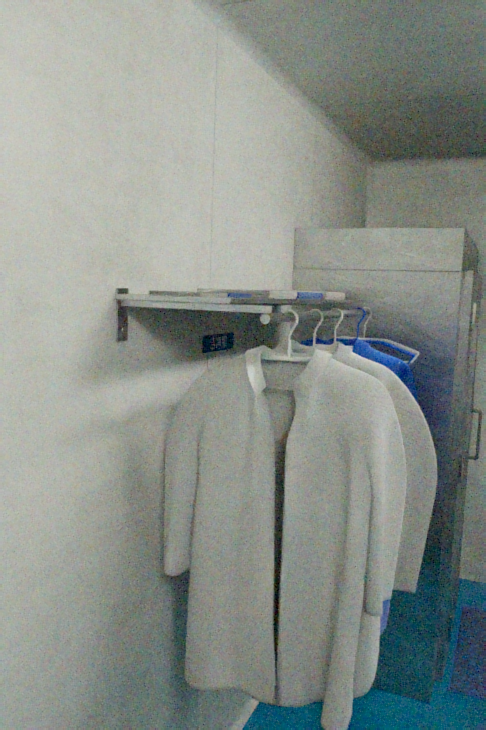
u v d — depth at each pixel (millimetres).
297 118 2875
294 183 2906
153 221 1808
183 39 1884
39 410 1424
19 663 1427
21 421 1373
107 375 1657
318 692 1751
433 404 2789
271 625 1709
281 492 1752
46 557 1486
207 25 2016
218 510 1755
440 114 3113
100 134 1551
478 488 4179
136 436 1812
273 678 1735
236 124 2275
